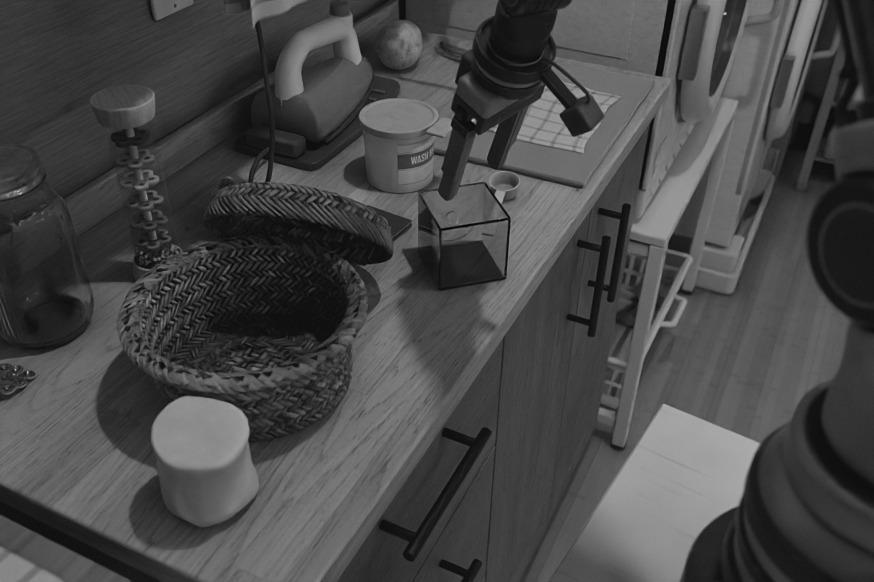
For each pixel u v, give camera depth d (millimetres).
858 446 419
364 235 792
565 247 1116
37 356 816
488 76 721
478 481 1051
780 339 2183
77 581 566
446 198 850
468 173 1106
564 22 1420
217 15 1119
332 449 728
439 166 1119
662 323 1965
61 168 958
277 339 832
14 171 736
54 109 926
